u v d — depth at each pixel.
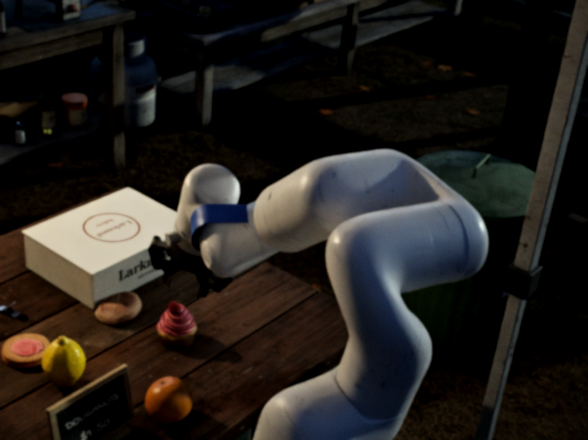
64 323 1.628
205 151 4.299
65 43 3.606
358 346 0.923
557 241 3.875
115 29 3.756
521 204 2.848
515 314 1.731
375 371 0.931
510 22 6.388
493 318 3.042
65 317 1.643
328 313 1.723
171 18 4.381
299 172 1.019
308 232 1.025
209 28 4.335
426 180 1.005
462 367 3.100
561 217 3.679
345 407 0.964
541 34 3.490
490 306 3.002
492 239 2.846
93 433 1.363
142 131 4.374
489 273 2.916
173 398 1.402
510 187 2.903
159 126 4.476
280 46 5.223
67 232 1.736
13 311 1.639
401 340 0.897
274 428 0.963
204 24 4.292
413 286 0.927
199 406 1.477
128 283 1.713
